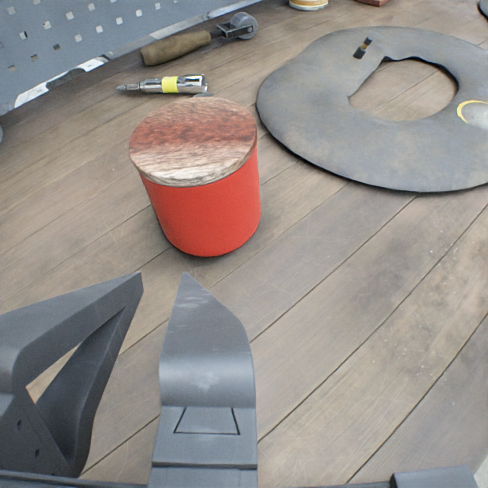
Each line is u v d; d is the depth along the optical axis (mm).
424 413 216
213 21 602
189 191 227
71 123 441
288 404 229
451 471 56
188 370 69
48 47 493
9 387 67
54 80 1828
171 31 2588
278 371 242
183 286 121
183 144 235
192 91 443
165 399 68
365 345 248
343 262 292
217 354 72
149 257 307
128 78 498
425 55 470
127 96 467
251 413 67
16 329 79
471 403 216
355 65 446
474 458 196
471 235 296
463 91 410
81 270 303
